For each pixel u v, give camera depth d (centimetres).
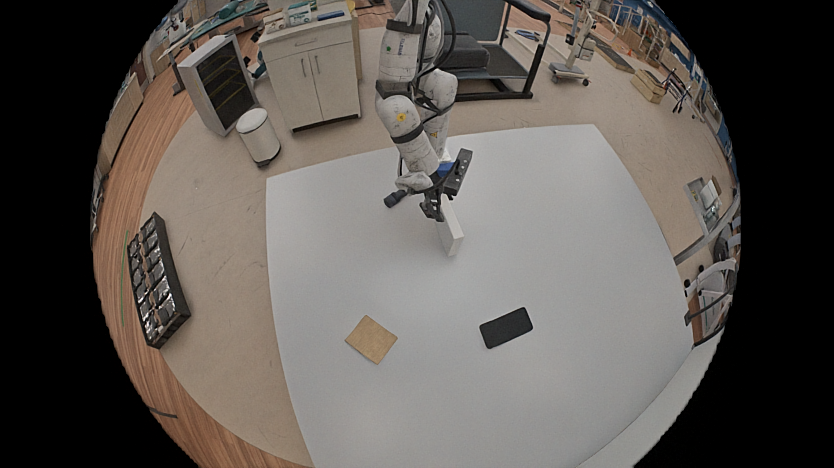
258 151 173.0
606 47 361.4
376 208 87.6
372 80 237.3
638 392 57.1
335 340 67.9
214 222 160.3
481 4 204.6
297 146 194.0
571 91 256.4
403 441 55.2
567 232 86.4
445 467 51.2
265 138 168.9
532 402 60.3
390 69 44.7
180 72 140.0
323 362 64.6
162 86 283.9
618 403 56.5
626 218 90.8
